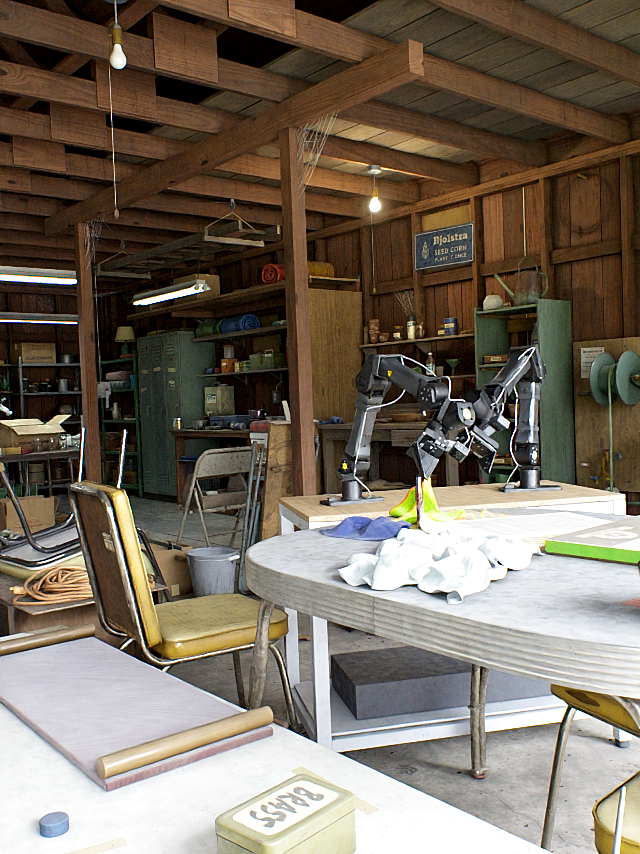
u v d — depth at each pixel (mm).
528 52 4103
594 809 1227
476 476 6406
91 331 6291
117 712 1648
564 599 1239
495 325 5890
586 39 3873
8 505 6269
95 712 1653
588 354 5474
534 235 5881
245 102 4642
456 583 1278
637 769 2325
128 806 1293
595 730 2600
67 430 10814
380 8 3576
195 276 8215
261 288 7329
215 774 1393
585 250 5524
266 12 3434
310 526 2228
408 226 6818
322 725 2251
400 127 4810
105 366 11044
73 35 3549
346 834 1122
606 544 1500
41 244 7791
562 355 5520
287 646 2670
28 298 10476
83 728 1573
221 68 4027
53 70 4109
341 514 2248
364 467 2458
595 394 5085
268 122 4350
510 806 2146
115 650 2066
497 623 1125
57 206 6636
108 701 1711
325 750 1471
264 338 8424
